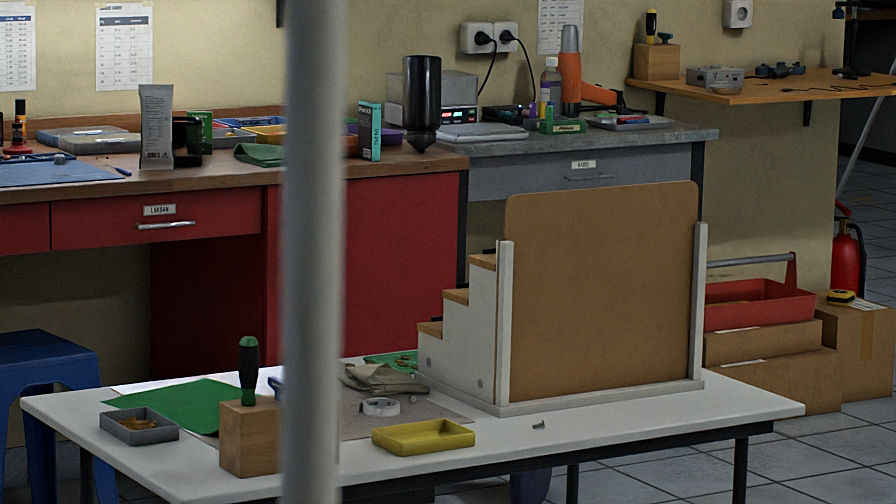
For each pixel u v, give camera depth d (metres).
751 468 5.822
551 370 3.586
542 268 3.541
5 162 4.986
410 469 3.270
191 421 3.454
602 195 3.577
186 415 3.486
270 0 5.652
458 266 5.520
